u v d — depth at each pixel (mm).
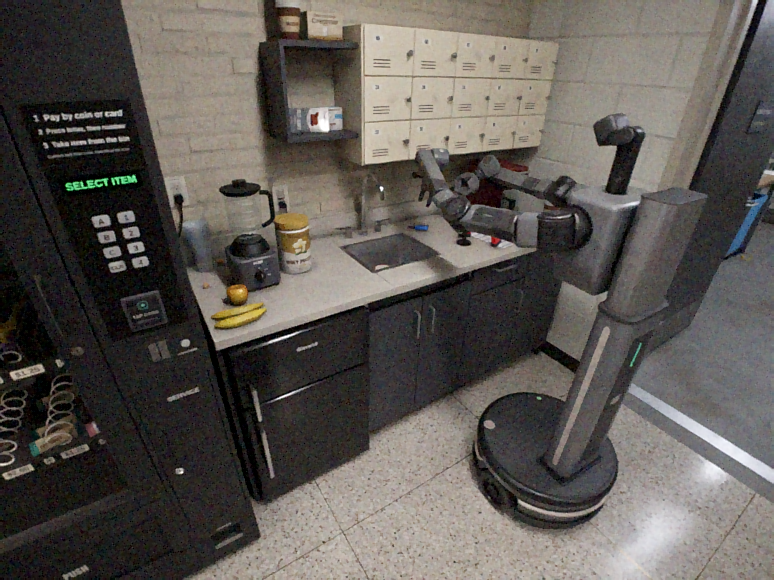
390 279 1562
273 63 1366
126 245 802
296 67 1549
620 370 1232
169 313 915
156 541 1230
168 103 1368
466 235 1953
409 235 1978
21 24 578
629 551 1510
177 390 1019
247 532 1439
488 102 1845
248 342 1276
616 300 1143
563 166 2144
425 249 1854
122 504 1080
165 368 974
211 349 1406
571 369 2456
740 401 2232
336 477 1790
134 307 856
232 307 1360
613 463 1572
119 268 809
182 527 1247
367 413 1740
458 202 1347
